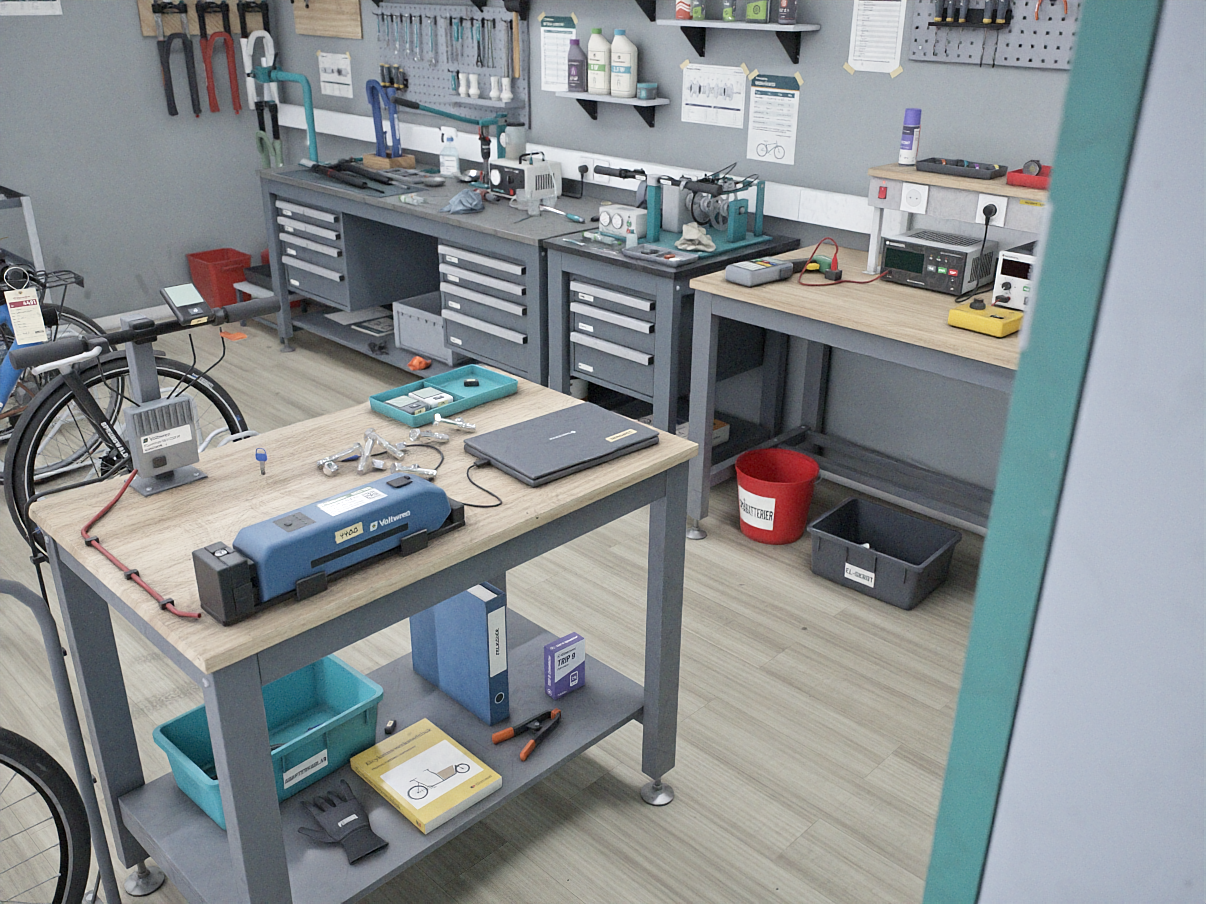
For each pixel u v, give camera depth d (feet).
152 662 9.762
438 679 8.013
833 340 9.966
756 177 12.960
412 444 6.989
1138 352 1.998
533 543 6.249
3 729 5.334
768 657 9.934
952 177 10.234
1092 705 2.271
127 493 6.321
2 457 13.826
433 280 17.162
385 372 16.921
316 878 6.356
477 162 16.533
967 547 11.899
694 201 12.603
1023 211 9.788
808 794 8.272
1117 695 2.225
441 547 5.765
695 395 11.393
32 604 5.621
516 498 6.314
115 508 6.143
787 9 11.612
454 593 5.897
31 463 10.095
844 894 7.373
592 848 7.737
